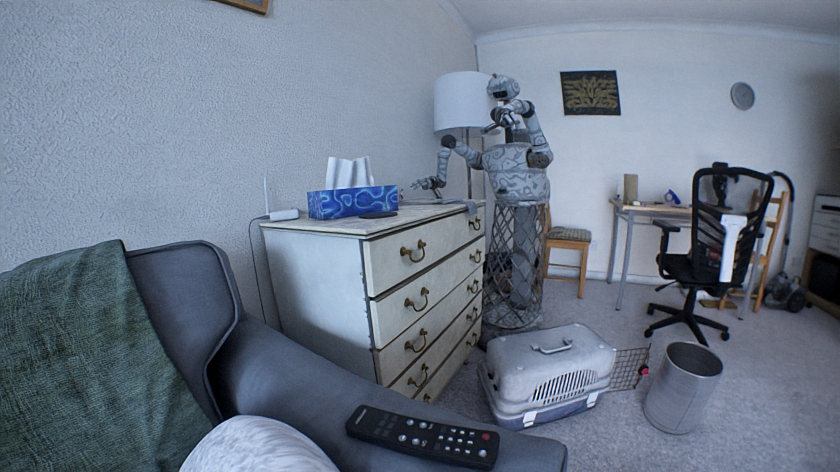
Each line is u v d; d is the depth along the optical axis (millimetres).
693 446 491
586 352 800
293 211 723
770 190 617
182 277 345
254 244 738
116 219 384
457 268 896
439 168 1270
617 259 2039
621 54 1623
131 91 365
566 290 2022
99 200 345
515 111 887
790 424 332
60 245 271
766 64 881
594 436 700
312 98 863
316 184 933
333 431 281
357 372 626
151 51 378
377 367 581
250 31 598
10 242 178
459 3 1675
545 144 1013
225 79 576
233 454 186
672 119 1530
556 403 761
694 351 682
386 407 325
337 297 598
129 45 327
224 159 625
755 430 405
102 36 266
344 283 574
